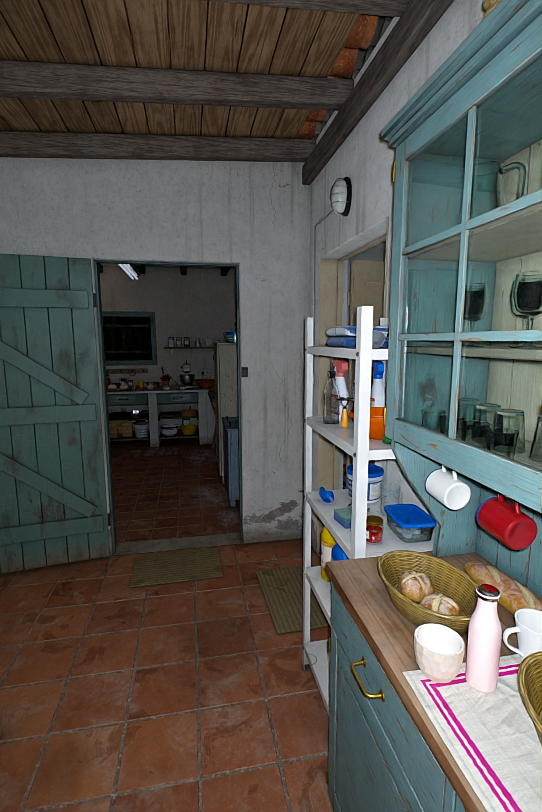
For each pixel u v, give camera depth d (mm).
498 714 744
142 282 6373
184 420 6602
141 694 1862
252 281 2965
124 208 2742
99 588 2662
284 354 3088
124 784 1485
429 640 873
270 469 3196
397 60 1627
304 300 3056
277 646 2152
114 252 2769
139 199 2751
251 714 1761
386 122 1823
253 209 2896
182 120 2447
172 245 2829
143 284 6380
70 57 1859
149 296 6421
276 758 1576
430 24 1441
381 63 1717
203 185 2813
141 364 6545
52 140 2491
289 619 2342
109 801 1431
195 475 4871
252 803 1423
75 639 2206
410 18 1492
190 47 1840
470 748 682
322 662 1883
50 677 1958
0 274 2564
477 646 782
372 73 1801
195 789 1468
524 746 686
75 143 2516
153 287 6413
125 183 2722
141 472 4986
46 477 2811
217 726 1707
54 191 2652
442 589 1097
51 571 2855
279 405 3136
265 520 3248
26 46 1776
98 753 1597
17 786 1480
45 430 2769
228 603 2504
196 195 2814
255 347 3039
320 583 1820
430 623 876
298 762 1561
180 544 3228
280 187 2908
